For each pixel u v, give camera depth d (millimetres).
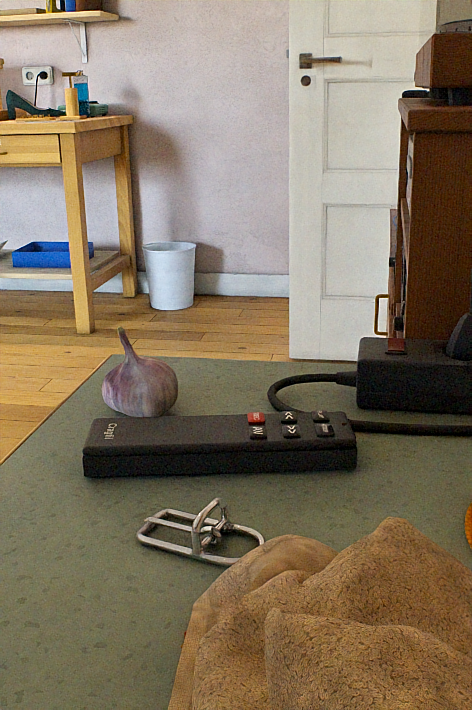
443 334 656
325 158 2583
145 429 489
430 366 543
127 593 364
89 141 3142
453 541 399
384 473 472
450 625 286
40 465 490
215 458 469
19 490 460
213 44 3384
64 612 351
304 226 2664
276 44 3336
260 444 468
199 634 316
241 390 606
